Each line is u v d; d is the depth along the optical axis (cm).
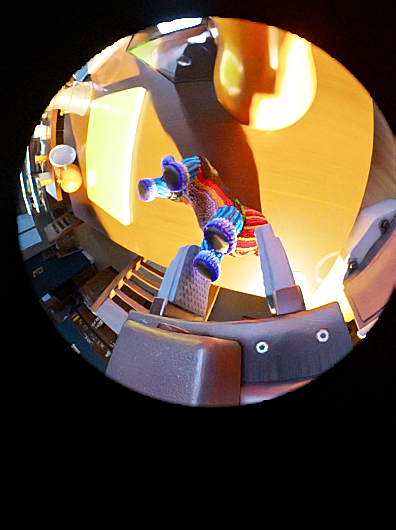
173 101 12.3
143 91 12.4
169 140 14.2
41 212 216.5
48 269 177.9
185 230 17.7
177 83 11.2
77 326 108.5
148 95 12.7
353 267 15.3
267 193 12.8
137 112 13.8
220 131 12.1
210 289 44.9
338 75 5.5
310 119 8.8
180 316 6.1
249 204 13.8
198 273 8.3
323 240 12.0
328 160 9.5
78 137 21.3
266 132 10.8
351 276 16.0
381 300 7.3
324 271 13.0
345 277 17.4
